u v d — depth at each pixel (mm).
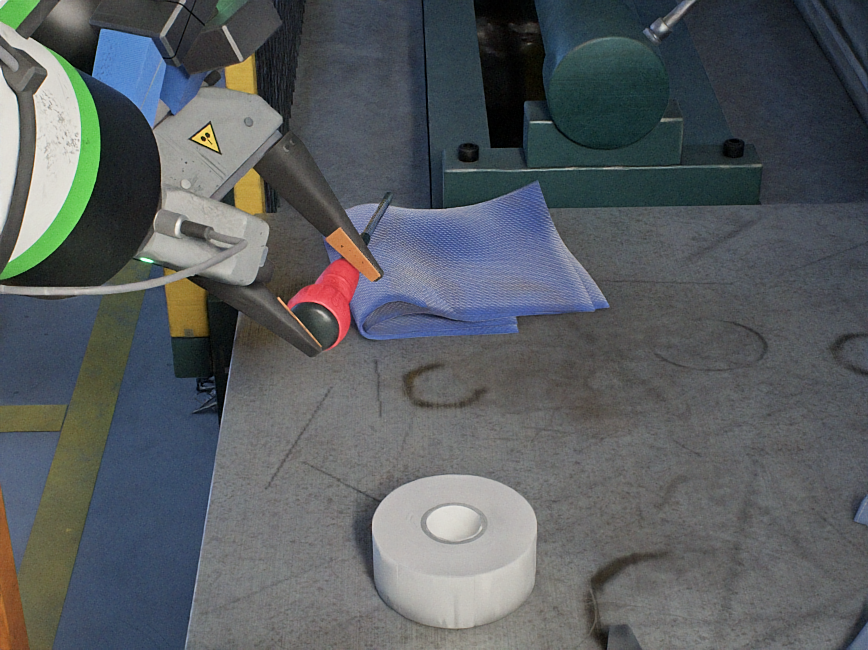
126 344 2827
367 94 2071
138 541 2368
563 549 994
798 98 1949
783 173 1777
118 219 686
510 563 924
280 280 1279
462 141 1779
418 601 929
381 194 1831
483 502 972
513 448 1084
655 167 1586
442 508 968
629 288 1264
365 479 1056
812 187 1748
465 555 930
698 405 1126
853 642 904
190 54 866
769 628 933
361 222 1295
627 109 1542
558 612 946
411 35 2242
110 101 690
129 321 2893
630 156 1578
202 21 757
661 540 1001
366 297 1205
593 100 1536
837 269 1287
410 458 1075
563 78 1524
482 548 935
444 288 1238
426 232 1296
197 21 753
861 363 1170
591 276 1280
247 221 762
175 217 741
